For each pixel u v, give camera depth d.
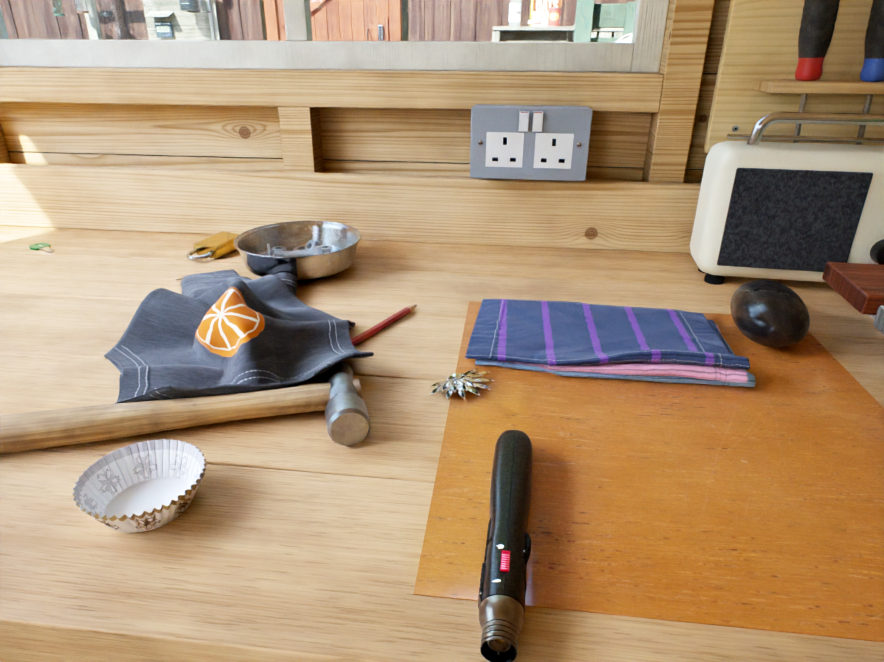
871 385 0.517
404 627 0.303
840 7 0.698
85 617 0.308
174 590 0.323
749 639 0.298
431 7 4.828
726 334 0.602
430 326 0.619
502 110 0.758
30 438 0.418
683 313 0.615
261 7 5.001
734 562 0.341
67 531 0.361
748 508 0.380
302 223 0.813
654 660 0.288
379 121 0.871
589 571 0.335
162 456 0.405
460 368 0.539
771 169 0.650
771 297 0.564
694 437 0.447
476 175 0.795
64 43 0.866
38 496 0.389
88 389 0.506
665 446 0.437
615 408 0.482
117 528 0.354
